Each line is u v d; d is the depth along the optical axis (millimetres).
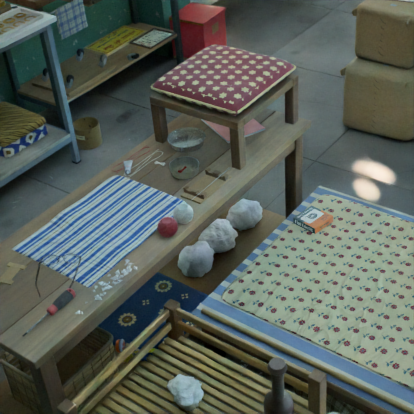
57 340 2125
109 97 4808
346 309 2543
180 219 2480
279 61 2821
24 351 2103
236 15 5694
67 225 2548
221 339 2606
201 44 4975
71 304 2238
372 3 3893
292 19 5547
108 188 2709
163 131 2905
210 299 2637
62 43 4689
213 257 3125
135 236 2472
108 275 2326
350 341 2428
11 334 2160
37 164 4232
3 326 2189
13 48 4396
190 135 2940
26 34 3603
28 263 2410
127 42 4849
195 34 4957
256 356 2529
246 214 3200
